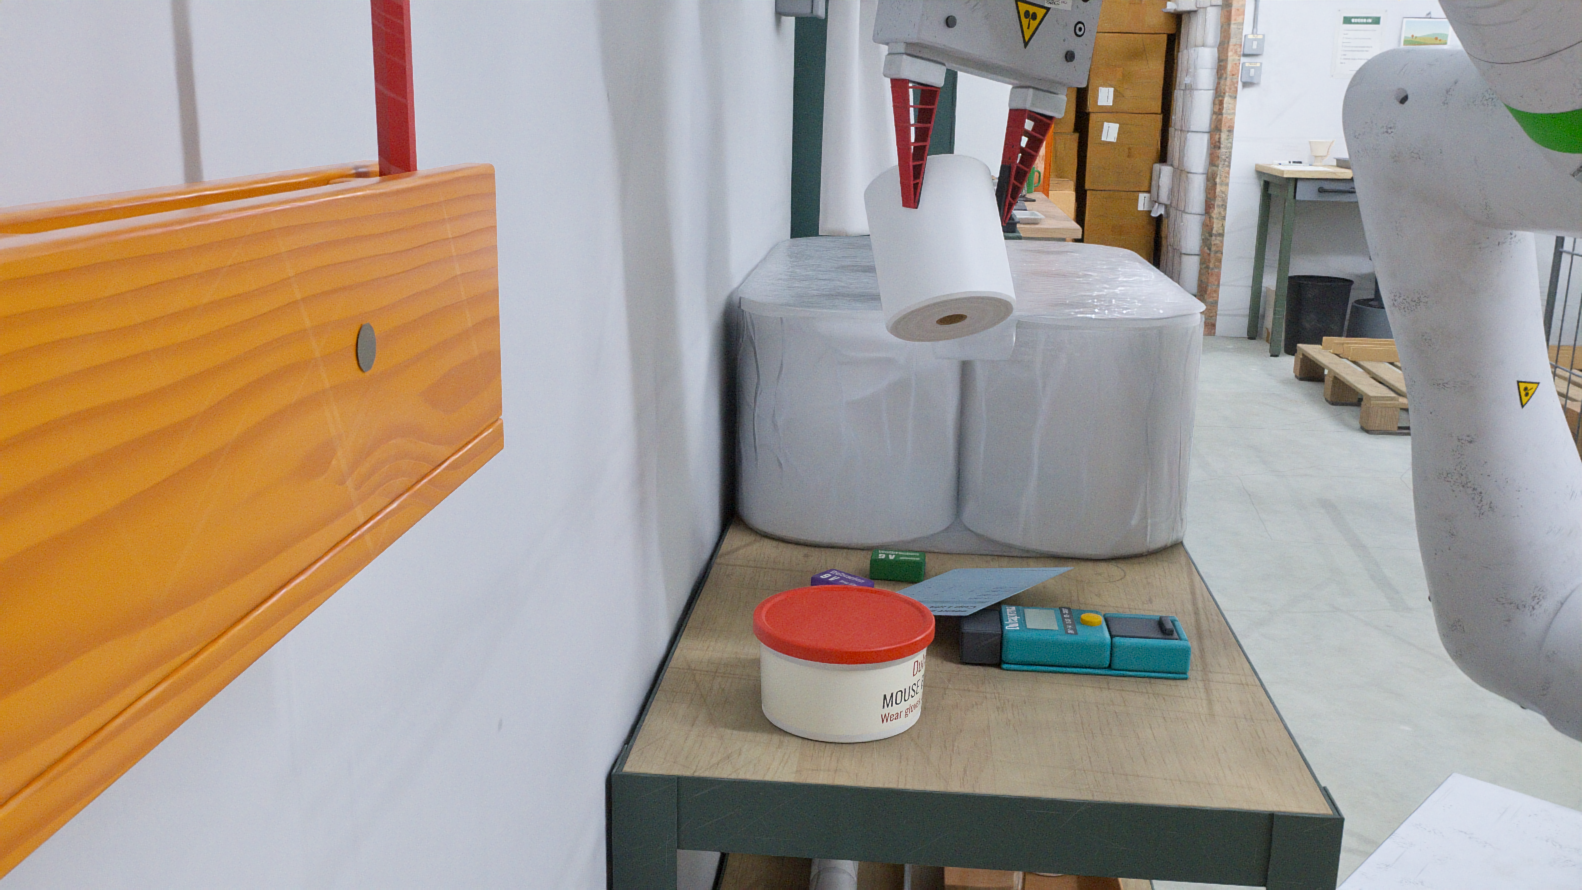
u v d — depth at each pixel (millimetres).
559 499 657
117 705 179
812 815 779
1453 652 1115
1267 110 6454
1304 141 6472
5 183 250
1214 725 855
